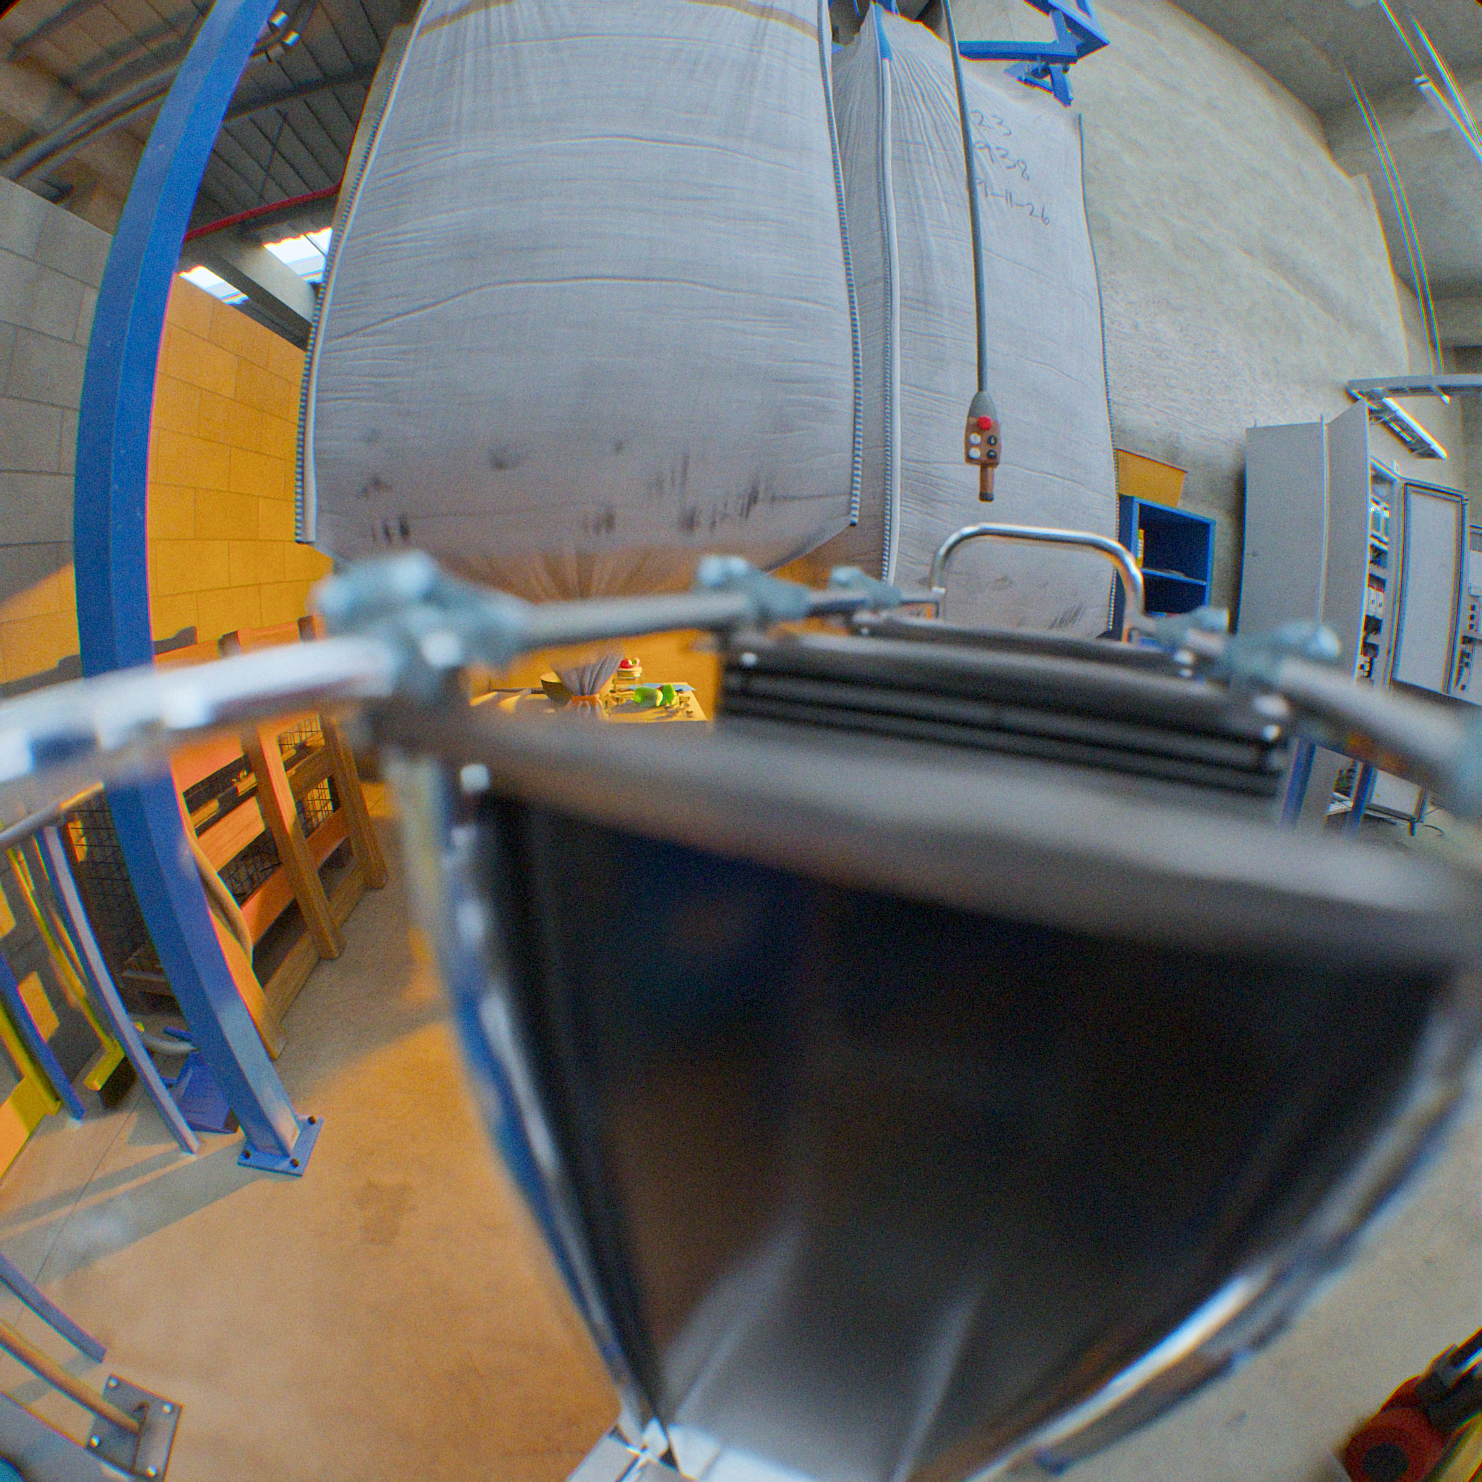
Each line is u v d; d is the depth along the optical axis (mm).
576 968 177
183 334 1255
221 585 1874
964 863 92
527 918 181
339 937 1748
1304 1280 73
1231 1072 99
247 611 2096
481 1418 549
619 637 211
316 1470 355
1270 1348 513
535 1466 486
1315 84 1307
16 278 446
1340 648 1867
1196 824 84
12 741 56
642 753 114
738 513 1053
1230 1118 101
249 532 2033
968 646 474
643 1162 195
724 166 764
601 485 960
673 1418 329
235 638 1364
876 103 1053
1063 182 1254
